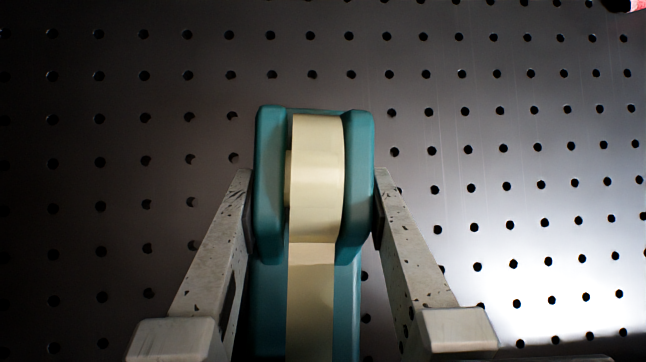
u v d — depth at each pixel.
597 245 0.234
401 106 0.224
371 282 0.213
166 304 0.198
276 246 0.149
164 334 0.082
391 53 0.225
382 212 0.130
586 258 0.232
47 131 0.197
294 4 0.219
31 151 0.195
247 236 0.130
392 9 0.227
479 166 0.227
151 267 0.198
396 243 0.114
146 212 0.200
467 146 0.231
